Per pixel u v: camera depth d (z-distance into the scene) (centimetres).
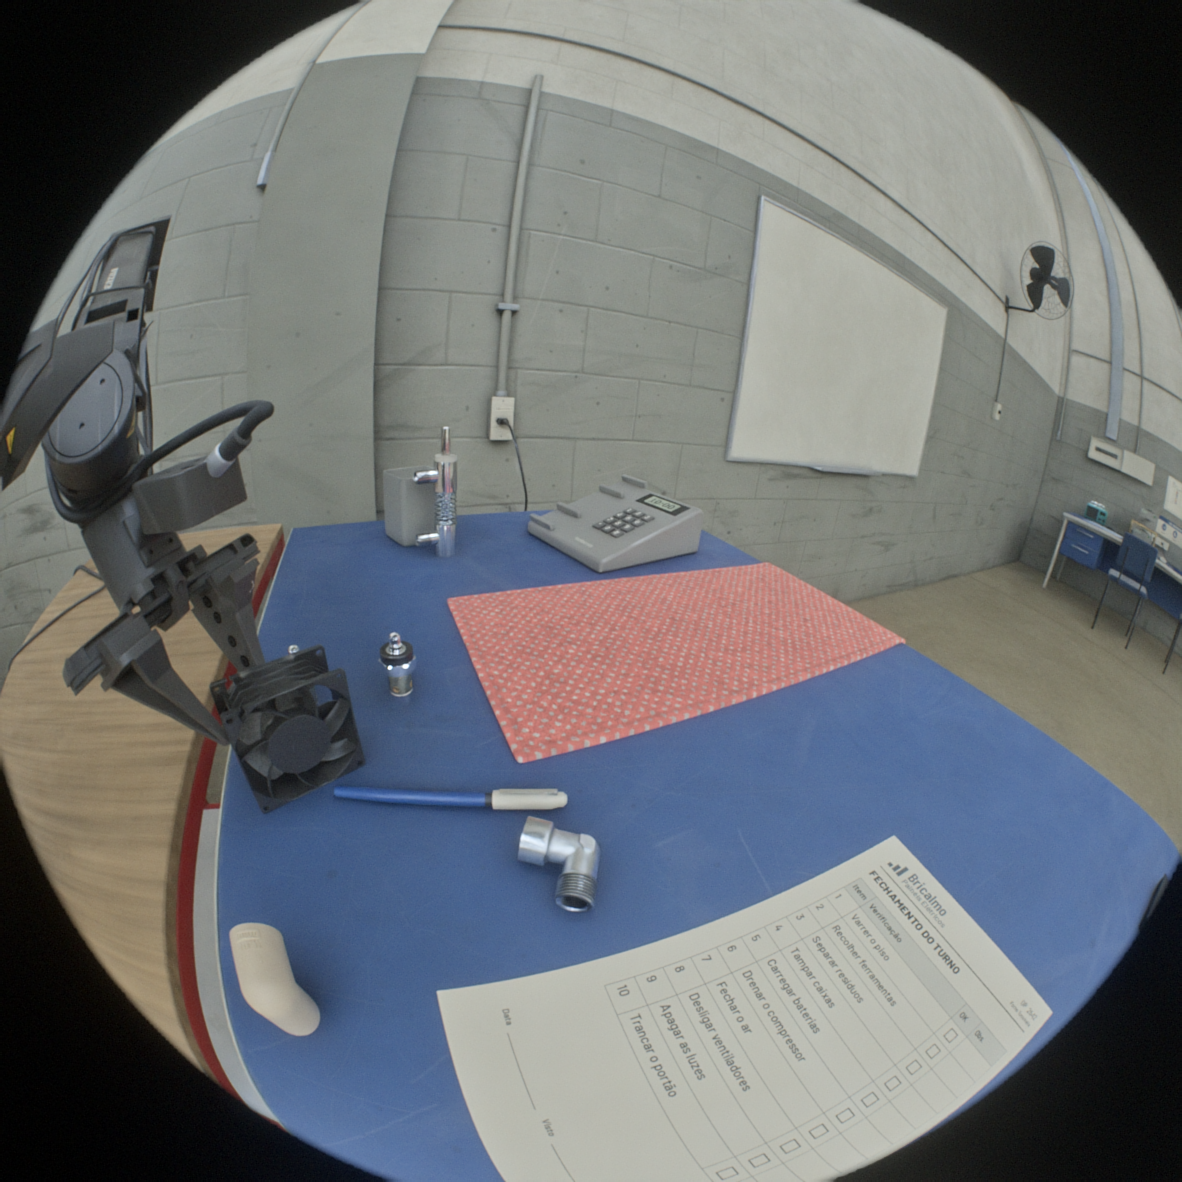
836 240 153.8
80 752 20.4
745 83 109.2
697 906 23.1
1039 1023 9.8
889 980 17.8
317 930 18.2
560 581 61.0
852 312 172.5
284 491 98.7
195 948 41.4
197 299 78.6
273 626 43.1
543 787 30.4
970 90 137.7
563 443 143.5
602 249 122.2
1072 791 29.4
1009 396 276.4
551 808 28.2
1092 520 316.6
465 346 118.3
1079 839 24.0
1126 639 253.7
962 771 33.4
